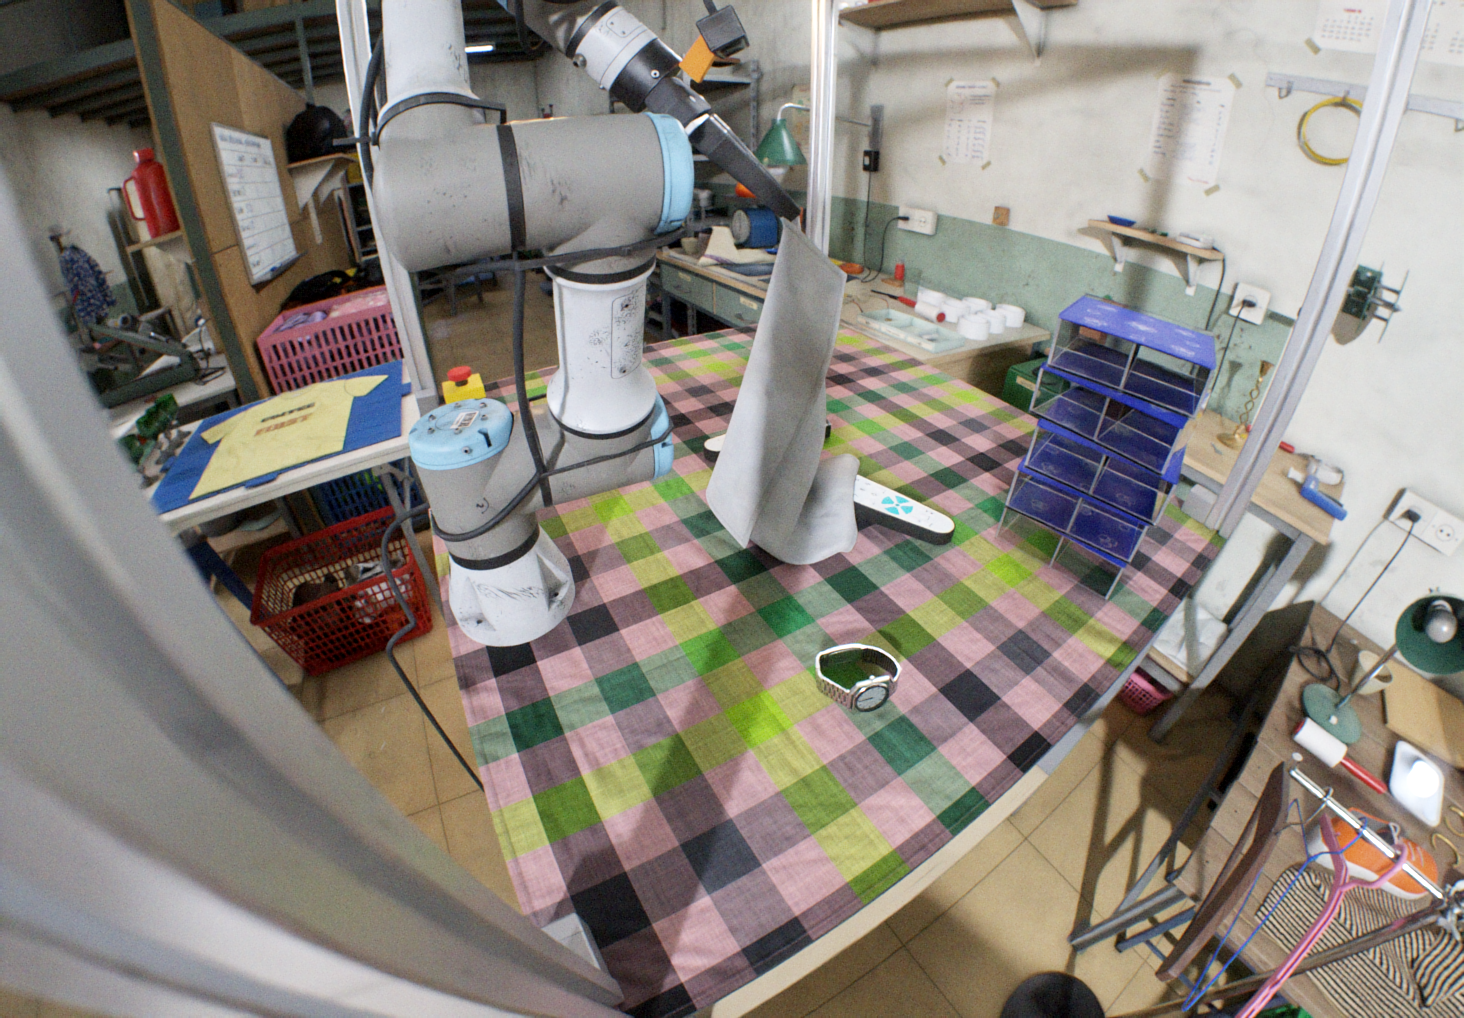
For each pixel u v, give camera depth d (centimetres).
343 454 107.4
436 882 9.4
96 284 267.9
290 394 137.1
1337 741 65.4
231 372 133.2
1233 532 122.4
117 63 205.2
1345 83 64.0
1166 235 112.9
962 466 73.3
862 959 86.6
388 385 137.6
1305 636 92.7
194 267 113.0
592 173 25.4
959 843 86.6
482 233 25.0
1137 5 95.1
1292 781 65.8
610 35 33.8
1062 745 91.5
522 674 44.9
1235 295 103.5
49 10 194.2
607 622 50.4
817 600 52.8
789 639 48.8
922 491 68.2
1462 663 45.2
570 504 66.1
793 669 45.9
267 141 167.4
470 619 47.1
